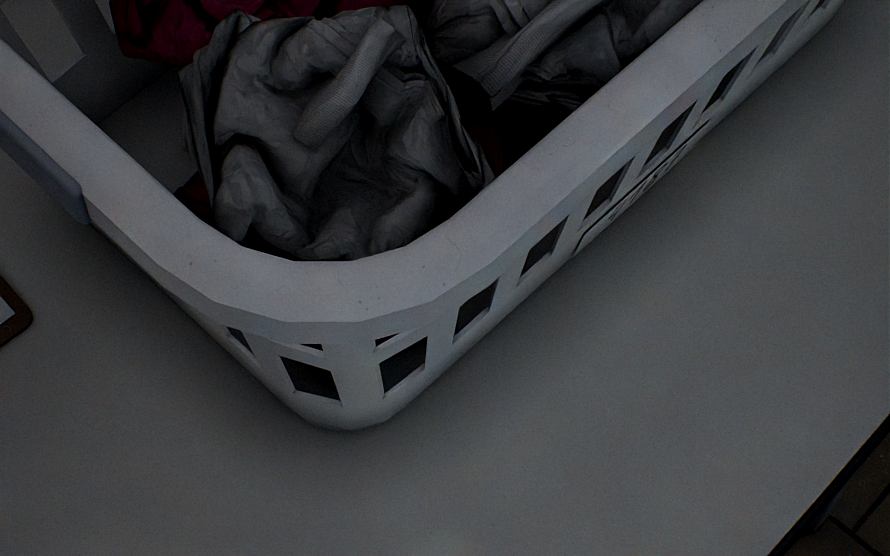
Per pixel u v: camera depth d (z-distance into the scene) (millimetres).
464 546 906
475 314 966
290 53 836
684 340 968
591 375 956
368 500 918
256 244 912
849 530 1869
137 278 980
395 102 828
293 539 906
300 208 847
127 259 986
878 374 959
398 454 931
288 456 929
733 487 925
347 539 907
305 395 884
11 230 994
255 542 905
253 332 677
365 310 660
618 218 1005
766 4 734
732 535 912
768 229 1004
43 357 955
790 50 1035
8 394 943
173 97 1034
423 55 851
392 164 843
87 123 696
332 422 925
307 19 853
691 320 974
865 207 1013
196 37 915
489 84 852
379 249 846
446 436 937
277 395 932
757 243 999
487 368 957
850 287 986
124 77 1020
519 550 906
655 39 890
